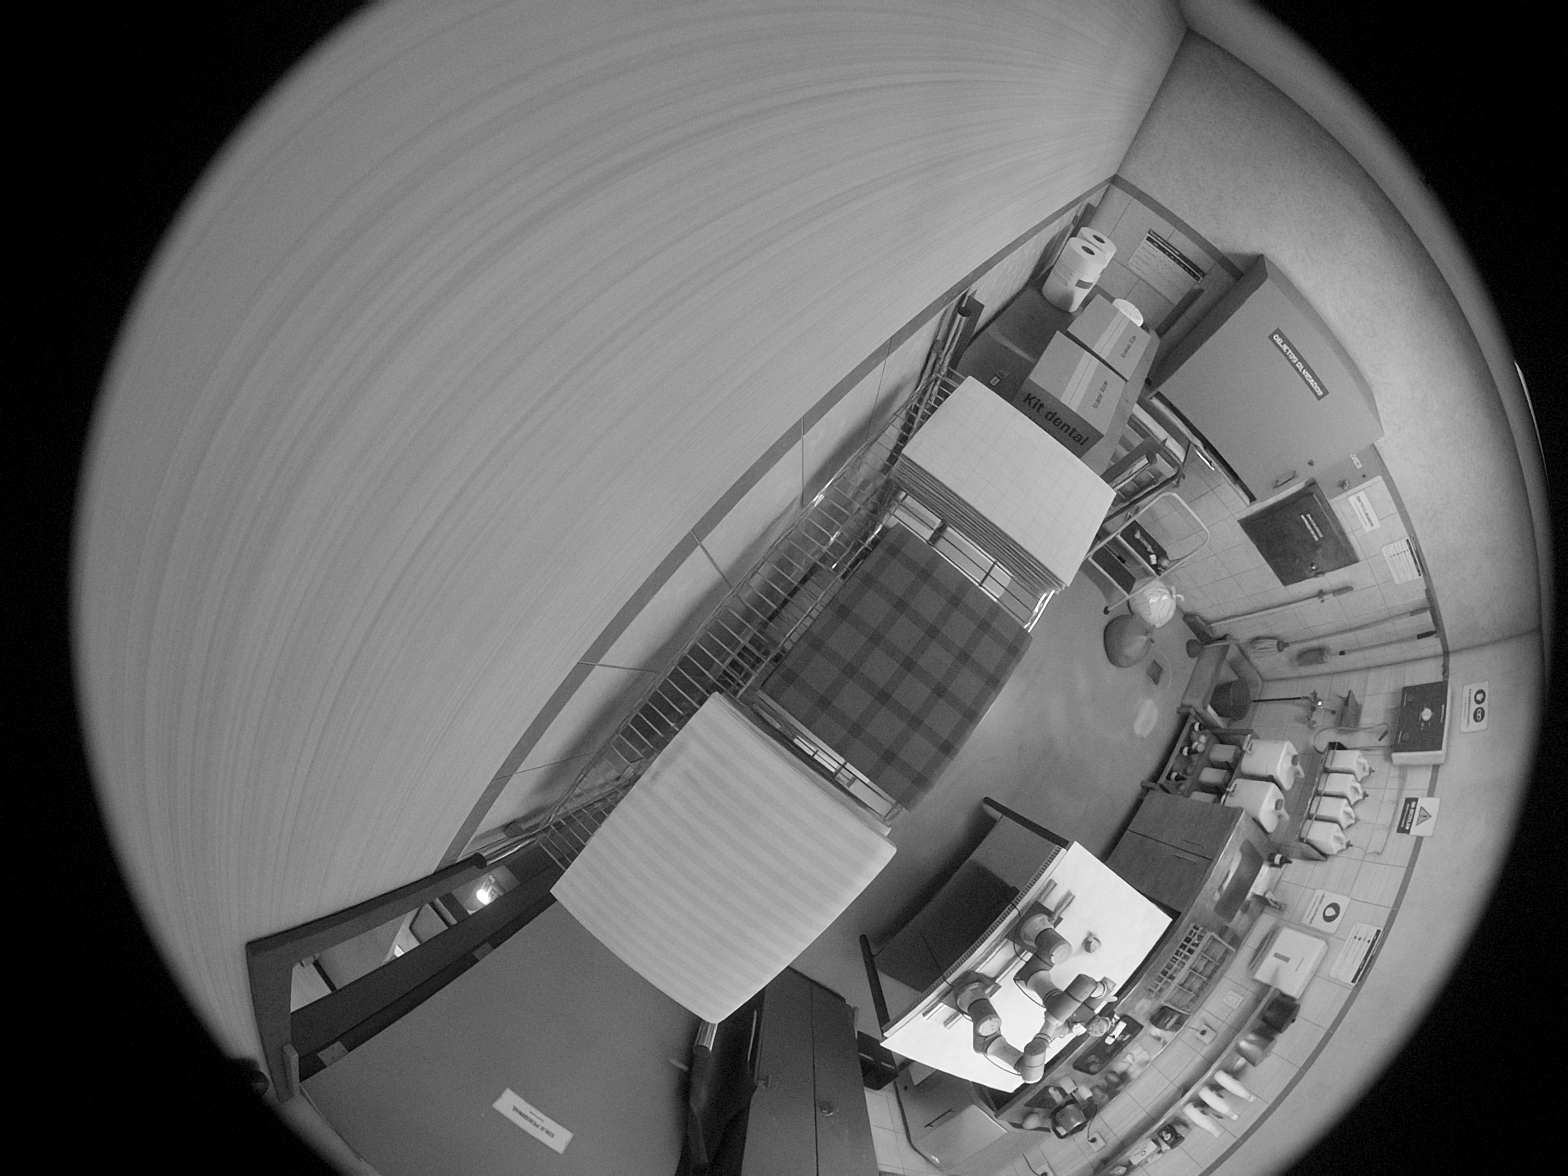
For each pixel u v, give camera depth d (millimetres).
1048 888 1199
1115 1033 702
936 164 279
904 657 546
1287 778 1313
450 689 264
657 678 621
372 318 85
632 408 264
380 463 128
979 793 2133
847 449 761
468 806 380
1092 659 2297
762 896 438
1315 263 446
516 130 73
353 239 55
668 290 211
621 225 151
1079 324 781
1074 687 2260
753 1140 625
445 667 247
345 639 151
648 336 227
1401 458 519
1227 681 2201
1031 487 606
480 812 417
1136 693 2252
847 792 586
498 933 1059
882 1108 1300
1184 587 2213
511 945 1022
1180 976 949
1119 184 836
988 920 1731
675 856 446
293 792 130
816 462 672
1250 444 1036
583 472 266
